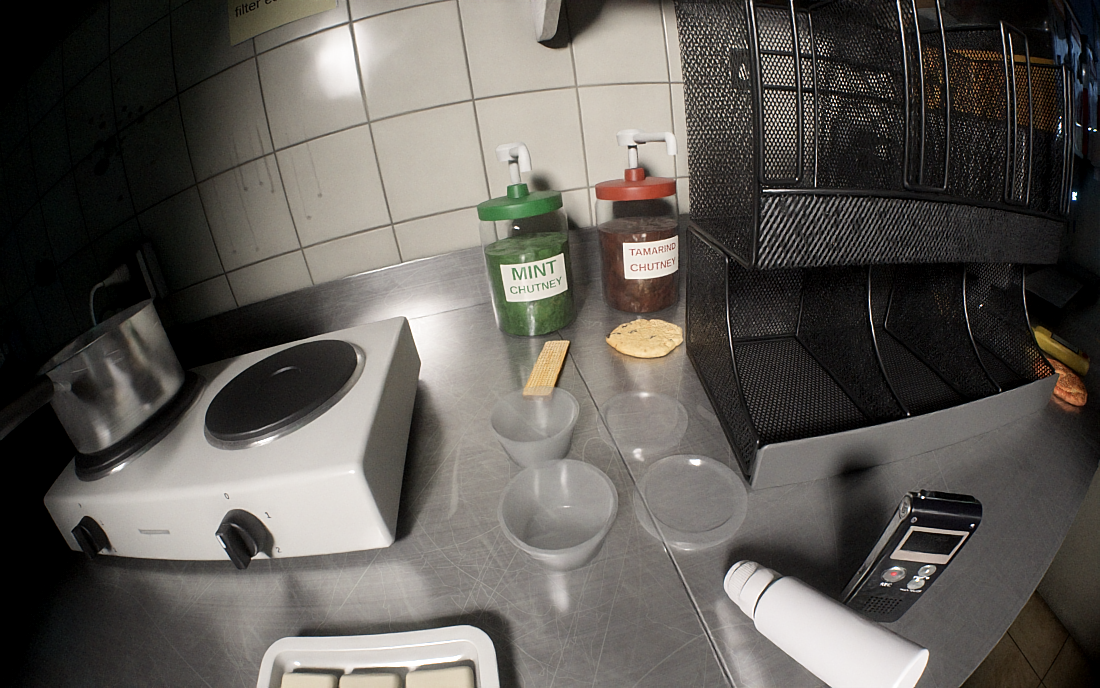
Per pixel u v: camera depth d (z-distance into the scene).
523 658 0.172
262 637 0.179
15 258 0.349
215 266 0.508
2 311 0.370
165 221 0.454
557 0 0.369
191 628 0.174
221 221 0.481
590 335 0.476
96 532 0.186
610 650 0.170
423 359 0.483
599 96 0.511
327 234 0.530
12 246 0.335
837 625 0.109
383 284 0.575
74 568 0.187
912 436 0.215
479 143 0.515
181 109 0.388
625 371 0.397
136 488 0.200
